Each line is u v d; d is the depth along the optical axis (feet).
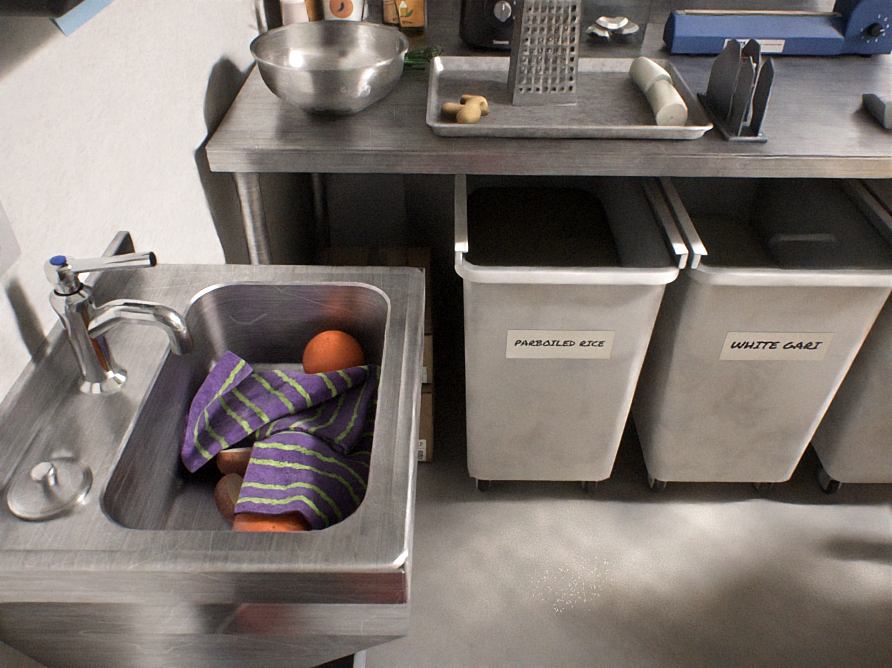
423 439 5.874
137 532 2.022
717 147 3.863
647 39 5.261
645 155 3.819
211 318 2.976
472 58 4.668
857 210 4.824
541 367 4.758
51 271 2.167
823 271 4.259
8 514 2.063
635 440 6.280
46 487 2.139
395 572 1.941
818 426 5.703
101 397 2.433
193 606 2.051
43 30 2.403
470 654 4.791
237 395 2.907
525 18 3.970
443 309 7.363
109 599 2.018
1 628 2.122
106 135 2.850
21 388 2.234
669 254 4.381
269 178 5.423
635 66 4.444
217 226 4.221
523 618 4.992
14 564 1.936
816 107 4.307
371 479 2.177
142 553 1.966
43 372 2.338
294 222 6.309
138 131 3.141
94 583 1.971
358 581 1.965
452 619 4.980
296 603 2.031
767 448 5.268
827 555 5.409
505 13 4.778
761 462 5.368
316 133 3.941
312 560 1.953
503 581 5.210
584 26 5.485
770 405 4.984
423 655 4.782
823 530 5.582
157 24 3.333
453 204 6.638
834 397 5.445
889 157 3.829
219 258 4.263
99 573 1.943
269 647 2.255
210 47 4.069
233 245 4.536
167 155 3.465
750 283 4.262
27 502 2.067
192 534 2.019
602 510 5.703
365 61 4.422
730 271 4.247
